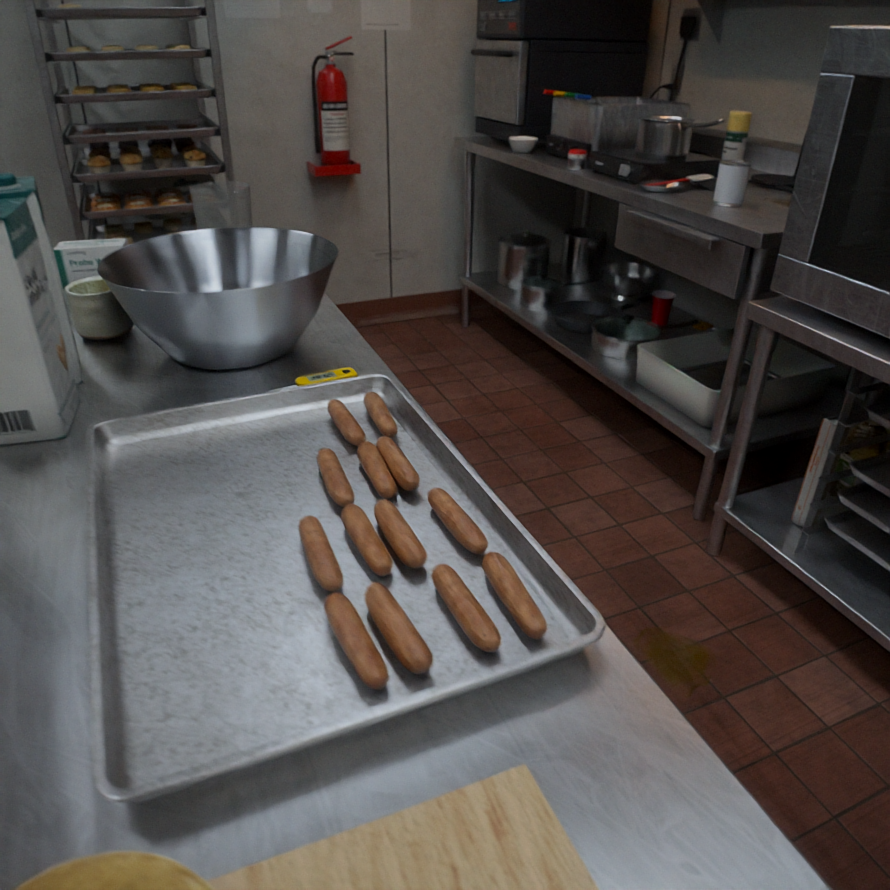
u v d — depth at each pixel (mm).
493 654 488
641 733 435
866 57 1295
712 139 2651
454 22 2999
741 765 1414
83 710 444
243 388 850
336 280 3349
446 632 506
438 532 607
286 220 3126
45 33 2470
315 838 375
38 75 2521
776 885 354
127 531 602
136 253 951
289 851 368
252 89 2824
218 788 400
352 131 3054
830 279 1469
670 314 2958
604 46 2718
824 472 1618
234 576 555
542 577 545
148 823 380
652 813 389
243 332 833
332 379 846
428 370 3063
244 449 722
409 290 3520
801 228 1511
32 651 485
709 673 1623
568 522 2127
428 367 3090
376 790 401
